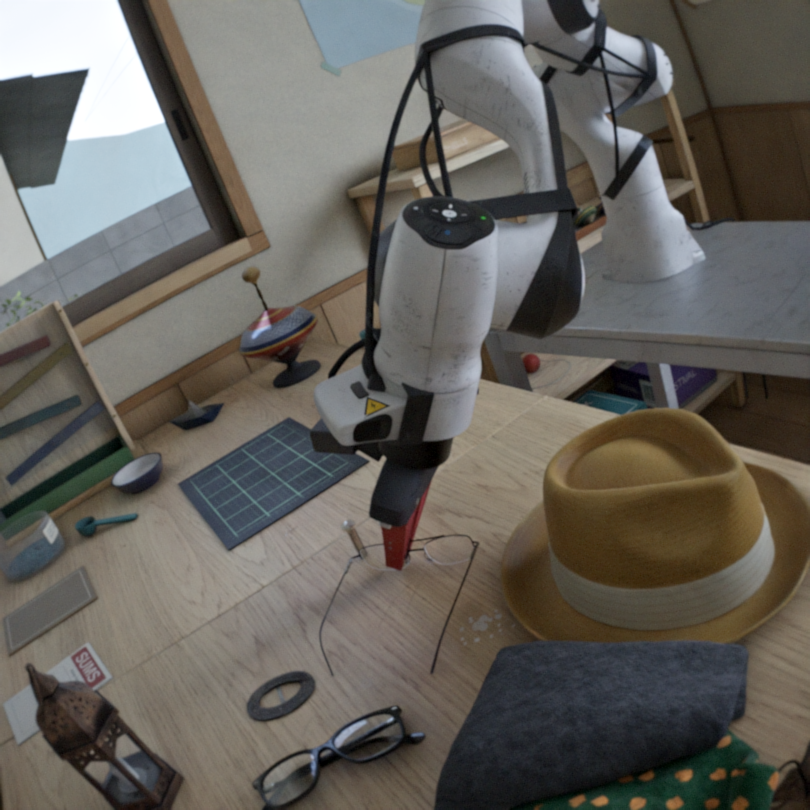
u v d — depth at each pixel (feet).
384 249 1.871
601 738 1.240
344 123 5.017
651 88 3.131
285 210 4.920
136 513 3.477
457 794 1.305
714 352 2.836
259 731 1.817
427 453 1.929
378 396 1.812
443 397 1.786
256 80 4.620
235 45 4.485
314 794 1.543
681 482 1.542
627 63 2.924
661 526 1.566
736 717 1.253
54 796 1.724
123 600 2.750
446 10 2.019
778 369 2.606
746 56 6.227
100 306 4.484
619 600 1.651
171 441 4.341
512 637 1.832
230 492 3.312
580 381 5.371
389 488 1.934
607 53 2.865
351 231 5.206
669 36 6.622
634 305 3.386
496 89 2.009
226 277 4.793
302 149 4.896
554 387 5.391
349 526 2.381
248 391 4.649
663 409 1.850
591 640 1.691
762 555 1.585
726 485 1.510
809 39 5.379
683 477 1.638
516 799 1.241
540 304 1.905
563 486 1.751
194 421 4.353
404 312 1.683
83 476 3.961
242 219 4.744
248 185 4.749
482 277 1.645
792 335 2.516
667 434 1.830
